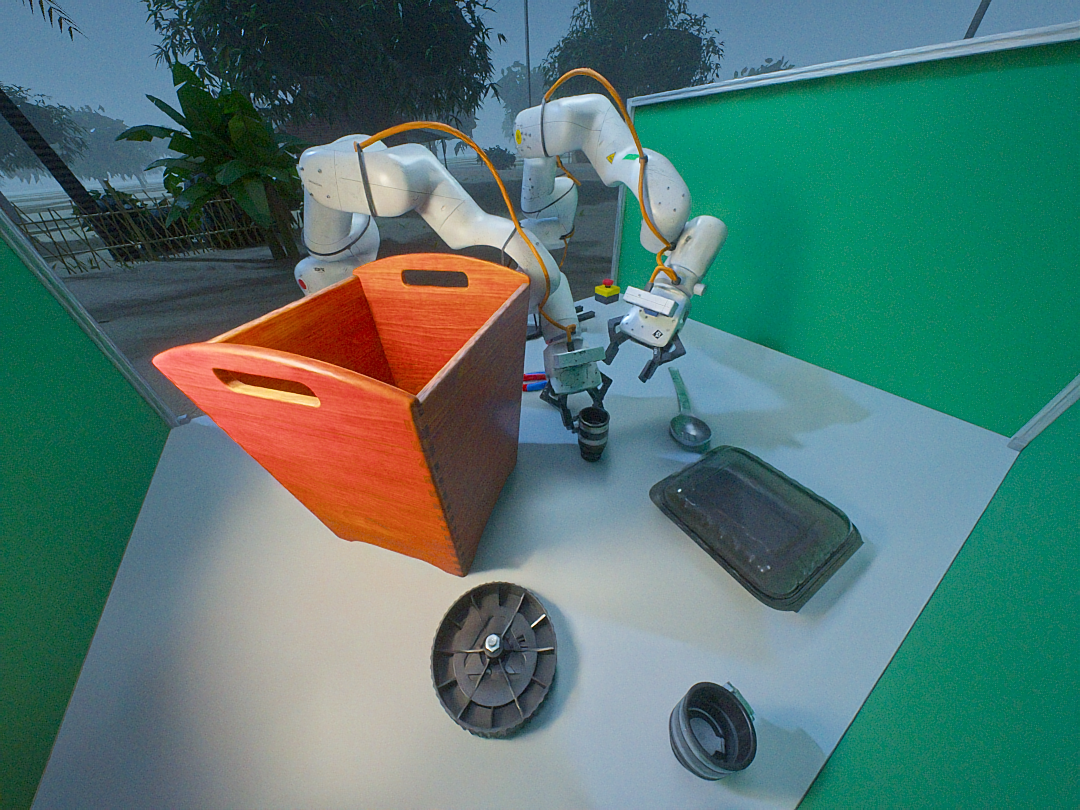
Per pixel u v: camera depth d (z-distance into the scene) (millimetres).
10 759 338
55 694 397
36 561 434
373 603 482
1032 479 461
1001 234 587
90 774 356
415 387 656
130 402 732
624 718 370
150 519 620
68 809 336
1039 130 523
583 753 351
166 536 589
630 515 572
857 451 655
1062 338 570
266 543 568
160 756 365
